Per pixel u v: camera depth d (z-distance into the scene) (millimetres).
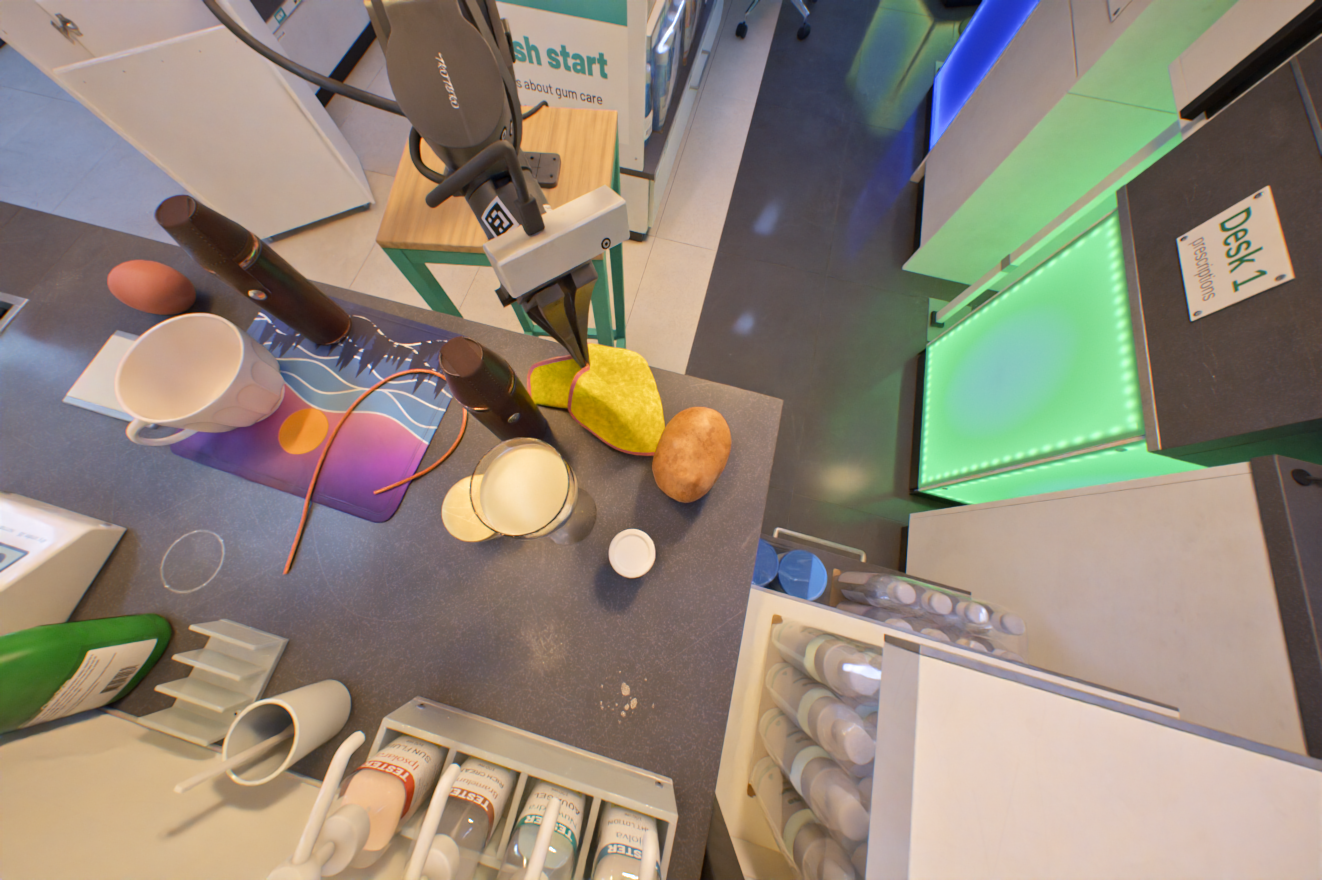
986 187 1254
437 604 371
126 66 1063
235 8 1073
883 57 2014
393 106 238
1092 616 692
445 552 385
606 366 444
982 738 181
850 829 287
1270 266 602
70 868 221
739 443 422
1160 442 682
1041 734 182
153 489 400
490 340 455
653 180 1342
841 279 1602
